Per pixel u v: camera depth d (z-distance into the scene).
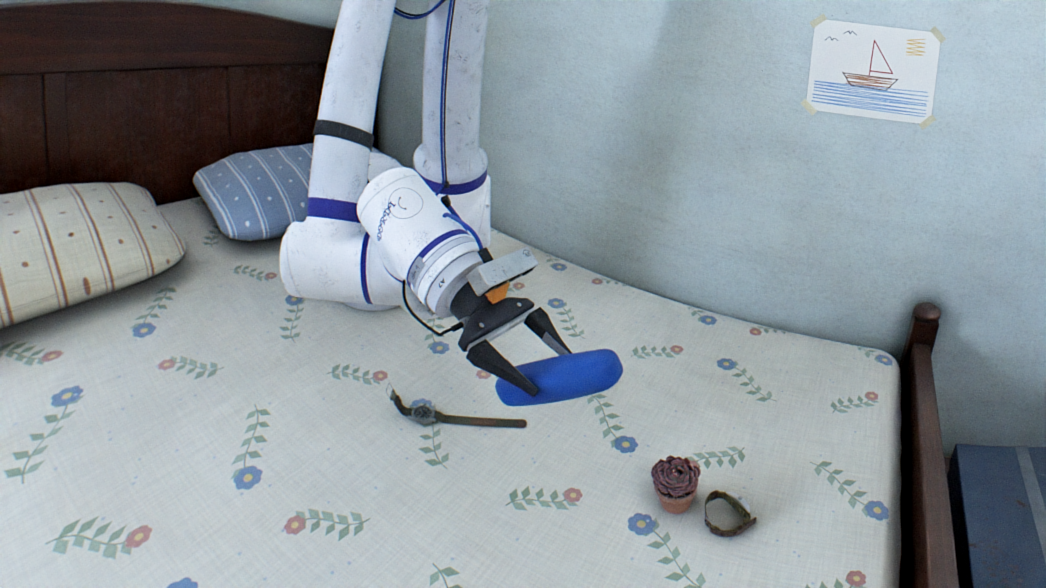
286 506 0.183
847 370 0.897
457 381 0.545
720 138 1.130
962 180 1.089
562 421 0.566
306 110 0.922
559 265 1.021
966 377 1.059
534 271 0.958
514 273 0.408
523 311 0.434
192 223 0.442
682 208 1.127
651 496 0.479
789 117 1.122
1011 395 1.047
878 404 0.800
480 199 0.782
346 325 0.515
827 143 1.113
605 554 0.357
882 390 0.845
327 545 0.177
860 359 0.943
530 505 0.386
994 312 1.065
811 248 1.103
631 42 1.156
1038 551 0.569
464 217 0.746
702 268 1.116
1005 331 1.060
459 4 0.687
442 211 0.429
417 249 0.371
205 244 0.428
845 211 1.102
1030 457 0.840
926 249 1.085
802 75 1.124
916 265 1.085
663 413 0.663
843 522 0.505
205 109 0.584
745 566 0.399
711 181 1.126
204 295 0.340
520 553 0.308
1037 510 0.676
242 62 0.698
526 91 1.171
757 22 1.137
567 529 0.373
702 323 0.966
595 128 1.152
